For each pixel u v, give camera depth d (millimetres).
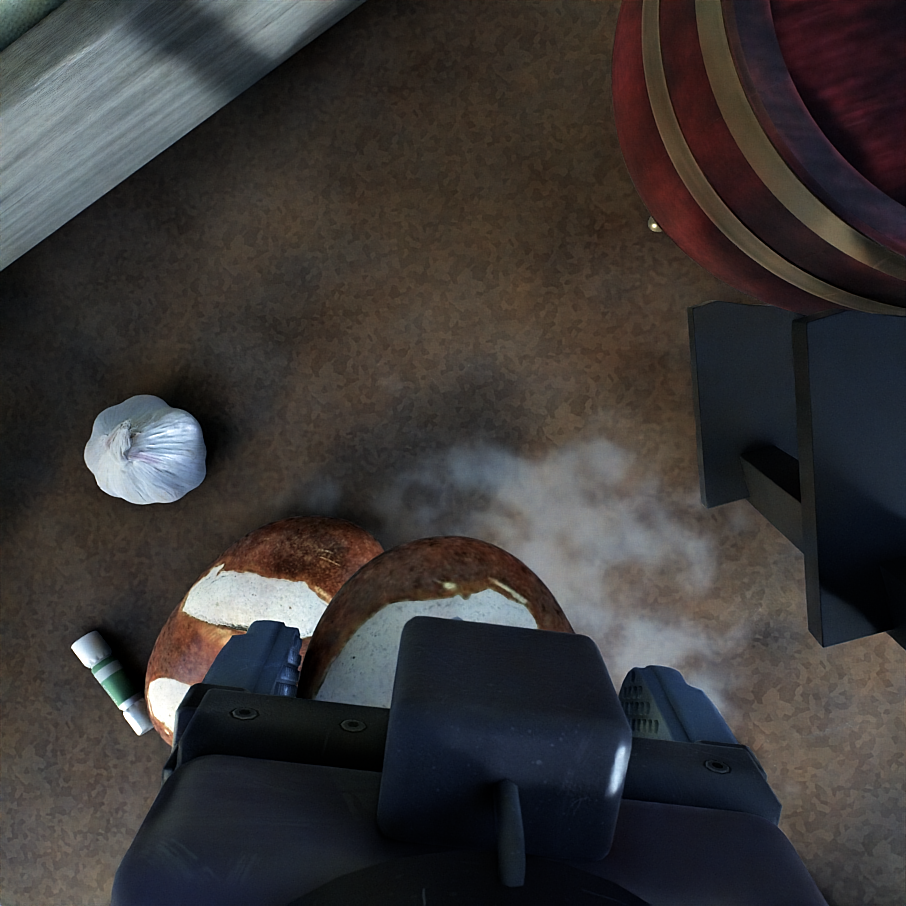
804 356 217
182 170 454
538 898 112
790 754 401
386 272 435
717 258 271
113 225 460
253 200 447
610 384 416
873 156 195
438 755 128
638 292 415
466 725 128
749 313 354
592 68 420
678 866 135
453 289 430
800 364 221
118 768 456
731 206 233
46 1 379
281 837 129
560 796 130
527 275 424
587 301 419
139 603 455
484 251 427
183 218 454
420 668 139
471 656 146
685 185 247
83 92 386
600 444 417
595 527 417
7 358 469
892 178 196
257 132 447
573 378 419
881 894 394
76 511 462
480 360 427
